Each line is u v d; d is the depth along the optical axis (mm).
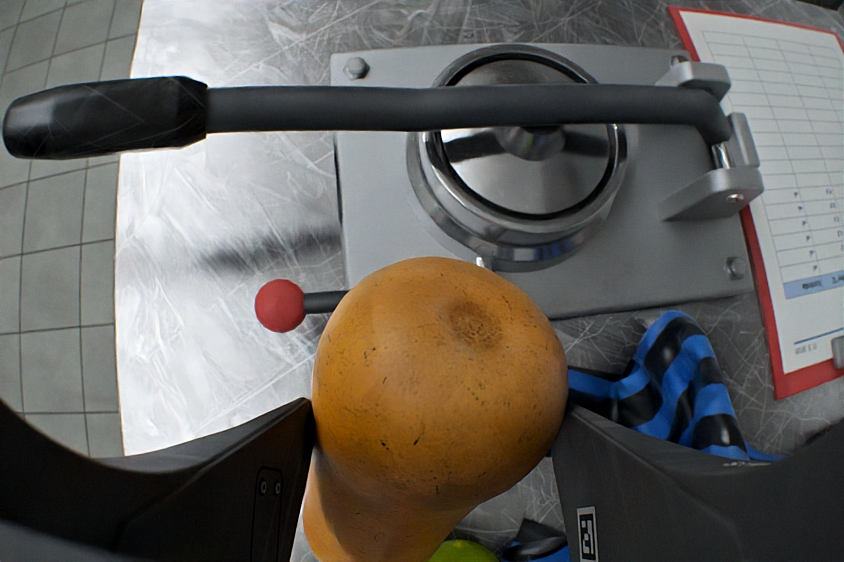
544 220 280
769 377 337
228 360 319
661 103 257
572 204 285
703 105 260
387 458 105
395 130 254
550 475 317
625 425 301
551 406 111
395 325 107
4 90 1262
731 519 53
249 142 346
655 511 73
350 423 107
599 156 290
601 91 255
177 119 210
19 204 1199
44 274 1169
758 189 284
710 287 334
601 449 99
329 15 369
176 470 68
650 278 332
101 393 1126
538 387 109
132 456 74
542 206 283
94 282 1175
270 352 321
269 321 269
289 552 116
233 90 223
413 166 314
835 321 345
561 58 301
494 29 375
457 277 120
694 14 391
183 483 68
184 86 211
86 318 1157
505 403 104
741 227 345
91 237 1196
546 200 283
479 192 282
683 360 312
